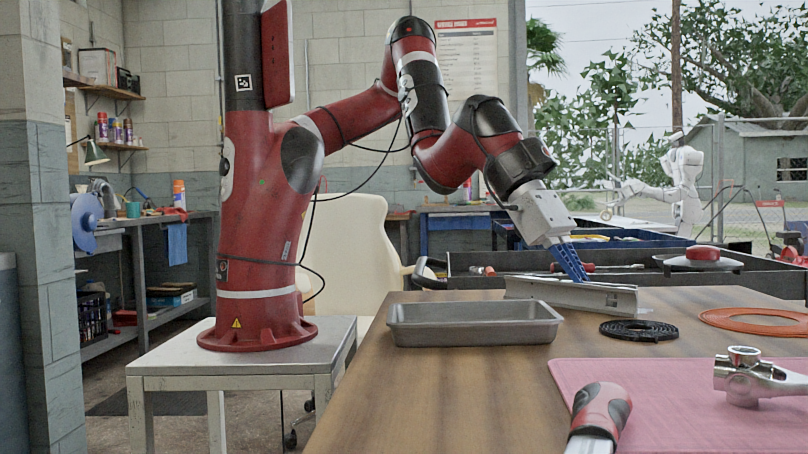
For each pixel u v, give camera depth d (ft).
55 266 5.008
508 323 2.129
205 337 3.316
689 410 1.474
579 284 2.752
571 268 2.843
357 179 15.584
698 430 1.353
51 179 4.981
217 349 3.159
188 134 15.790
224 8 3.242
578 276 2.853
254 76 3.259
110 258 14.896
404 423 1.479
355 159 15.550
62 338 5.077
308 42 15.412
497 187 3.036
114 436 8.379
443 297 3.182
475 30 15.100
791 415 1.421
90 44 14.212
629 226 12.859
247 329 3.229
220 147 15.759
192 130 15.776
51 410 4.908
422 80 3.792
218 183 15.832
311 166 3.357
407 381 1.804
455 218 13.969
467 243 15.517
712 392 1.595
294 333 3.339
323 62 15.424
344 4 15.283
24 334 4.821
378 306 9.293
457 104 15.279
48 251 4.923
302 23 15.387
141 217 12.040
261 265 3.228
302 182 3.308
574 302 2.790
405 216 14.091
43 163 4.883
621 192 14.606
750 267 4.353
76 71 13.642
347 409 1.585
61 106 5.131
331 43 15.376
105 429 8.640
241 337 3.231
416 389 1.729
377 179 15.550
